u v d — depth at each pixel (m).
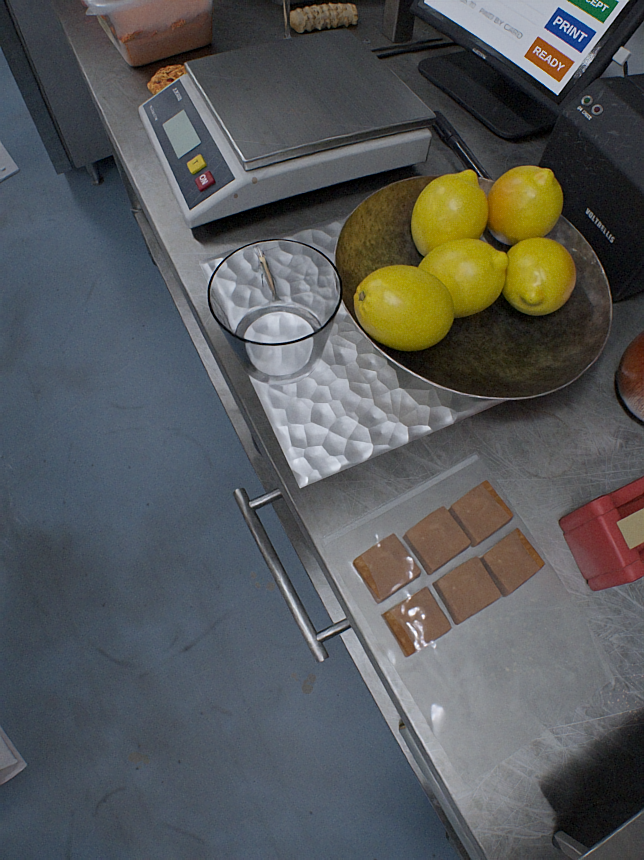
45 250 1.585
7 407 1.370
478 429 0.392
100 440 1.340
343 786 1.044
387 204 0.430
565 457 0.384
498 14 0.461
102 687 1.109
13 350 1.440
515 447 0.387
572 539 0.349
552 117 0.532
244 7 0.635
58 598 1.183
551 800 0.292
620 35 0.385
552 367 0.388
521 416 0.396
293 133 0.426
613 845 0.226
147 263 1.562
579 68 0.424
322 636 0.425
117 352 1.440
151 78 0.559
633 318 0.437
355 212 0.411
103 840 0.973
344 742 1.082
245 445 1.088
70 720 1.076
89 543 1.237
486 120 0.523
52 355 1.434
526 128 0.520
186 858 0.969
